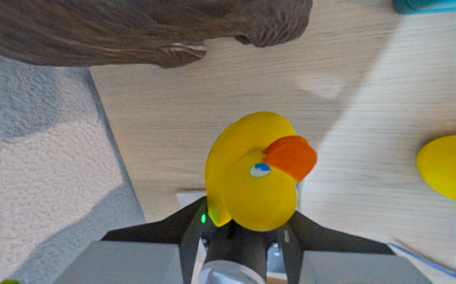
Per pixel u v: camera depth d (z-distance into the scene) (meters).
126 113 0.264
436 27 0.151
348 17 0.161
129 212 0.350
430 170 0.171
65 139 0.237
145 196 0.336
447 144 0.162
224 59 0.201
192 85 0.222
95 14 0.086
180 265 0.075
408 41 0.159
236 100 0.217
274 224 0.083
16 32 0.089
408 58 0.164
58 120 0.229
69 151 0.242
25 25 0.087
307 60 0.183
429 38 0.155
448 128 0.179
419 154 0.183
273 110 0.212
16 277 0.194
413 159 0.199
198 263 0.711
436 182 0.174
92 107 0.271
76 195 0.253
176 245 0.071
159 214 0.350
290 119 0.212
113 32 0.103
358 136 0.203
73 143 0.247
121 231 0.082
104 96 0.260
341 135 0.206
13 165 0.190
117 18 0.088
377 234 0.253
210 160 0.134
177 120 0.249
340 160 0.219
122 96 0.253
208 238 0.305
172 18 0.086
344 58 0.175
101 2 0.079
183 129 0.253
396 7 0.146
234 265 0.215
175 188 0.308
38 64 0.114
